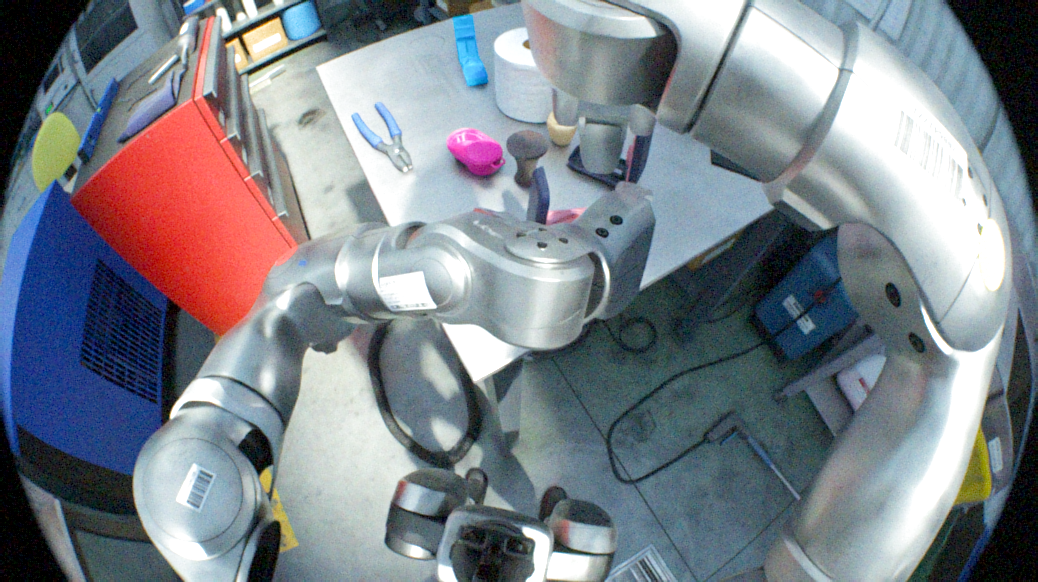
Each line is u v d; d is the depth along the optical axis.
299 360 0.256
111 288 0.967
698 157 0.554
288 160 1.776
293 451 1.196
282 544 1.056
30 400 0.448
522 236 0.207
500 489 1.165
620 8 0.087
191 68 0.686
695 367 1.319
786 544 0.116
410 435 1.234
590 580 0.467
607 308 0.267
